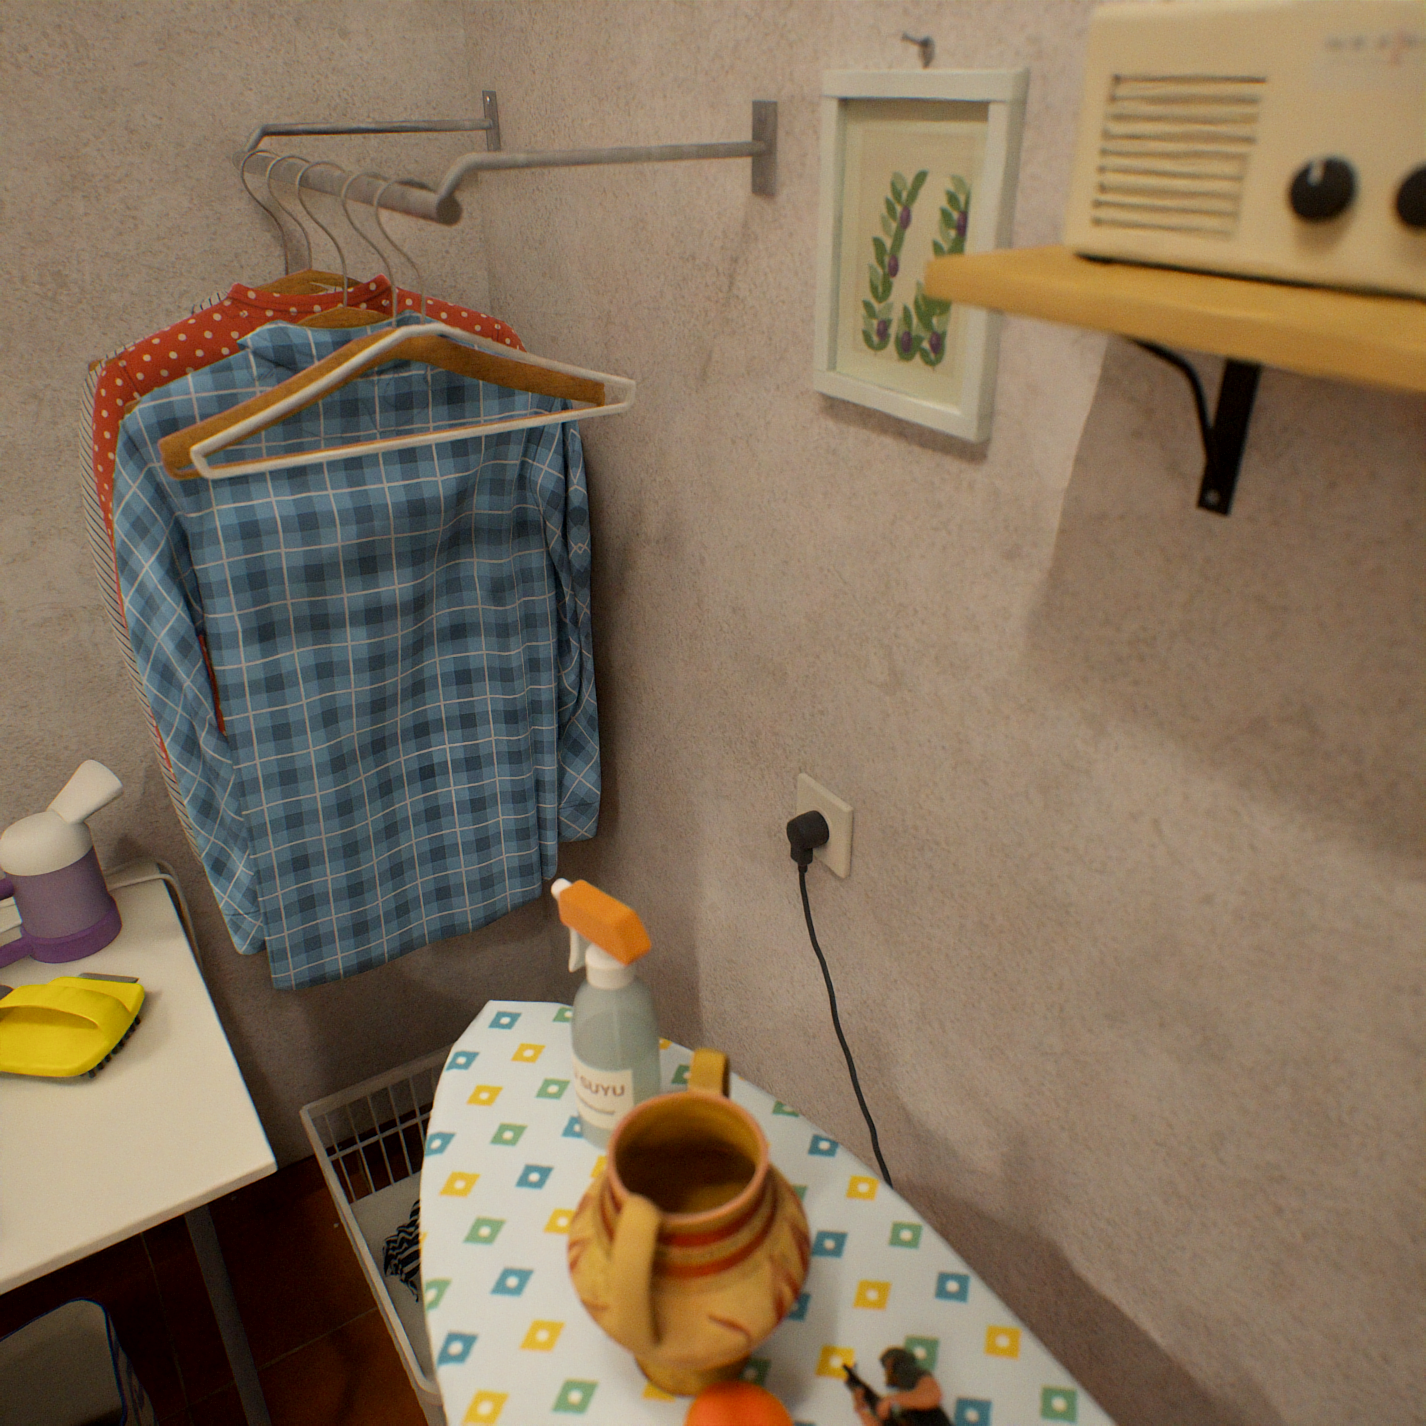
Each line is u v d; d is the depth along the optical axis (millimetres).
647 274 1220
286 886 1338
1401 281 509
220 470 945
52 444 1365
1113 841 879
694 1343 690
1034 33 755
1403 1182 750
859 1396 759
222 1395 1708
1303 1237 829
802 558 1120
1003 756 956
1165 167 574
